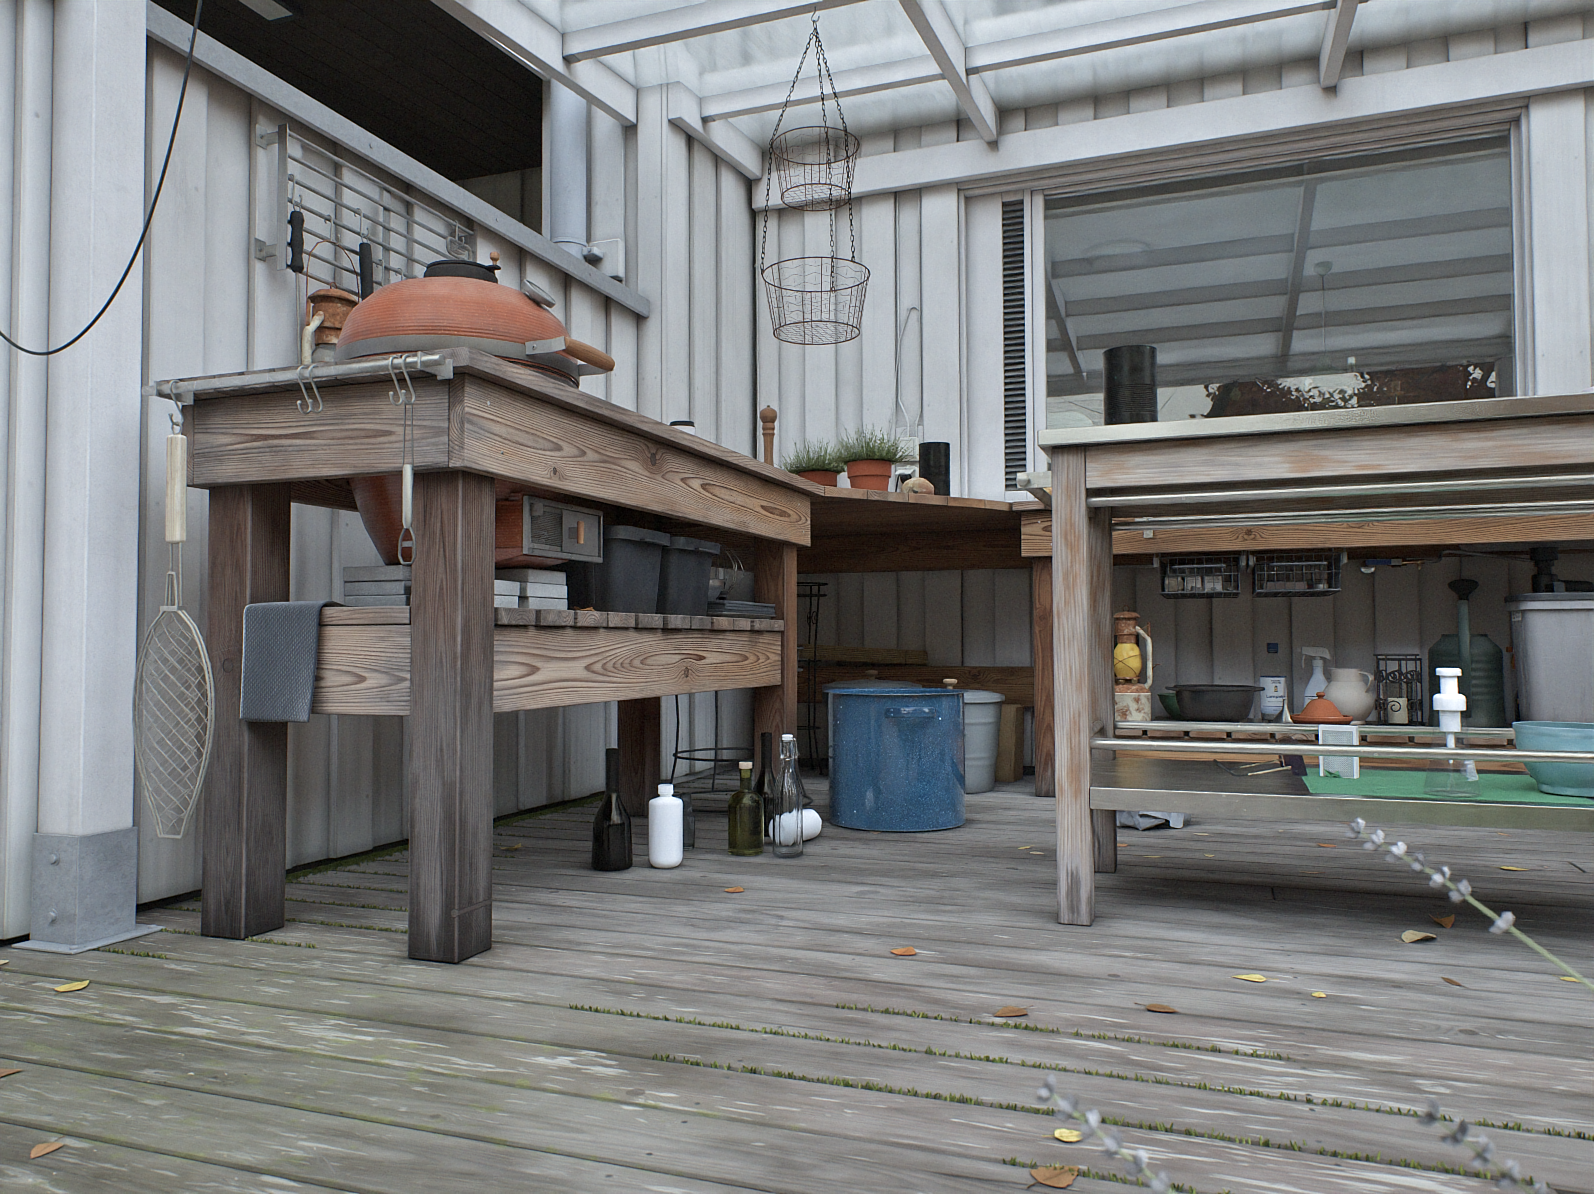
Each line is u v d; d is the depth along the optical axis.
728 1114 1.148
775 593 3.002
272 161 2.324
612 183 3.831
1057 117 4.104
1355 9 3.162
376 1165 1.041
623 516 3.171
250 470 1.822
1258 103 3.804
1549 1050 1.325
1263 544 3.255
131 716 1.892
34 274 1.853
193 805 1.742
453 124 4.364
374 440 1.738
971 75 3.673
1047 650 3.486
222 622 1.870
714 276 4.153
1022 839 2.730
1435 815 1.722
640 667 2.262
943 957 1.713
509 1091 1.209
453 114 4.271
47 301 1.873
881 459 3.900
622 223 3.814
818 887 2.202
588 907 2.043
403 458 1.620
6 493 1.826
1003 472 4.167
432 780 1.714
